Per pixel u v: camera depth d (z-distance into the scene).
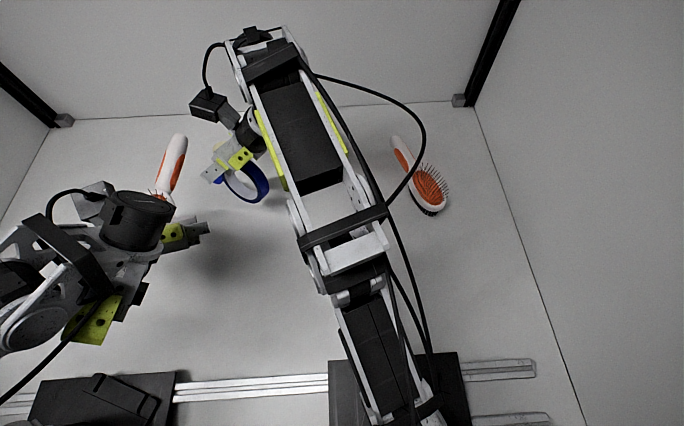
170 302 0.634
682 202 0.361
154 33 0.685
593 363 0.507
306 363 0.578
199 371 0.573
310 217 0.725
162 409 0.514
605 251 0.471
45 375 0.572
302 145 0.316
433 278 0.653
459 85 0.859
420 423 0.350
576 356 0.544
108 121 0.877
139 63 0.744
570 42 0.516
